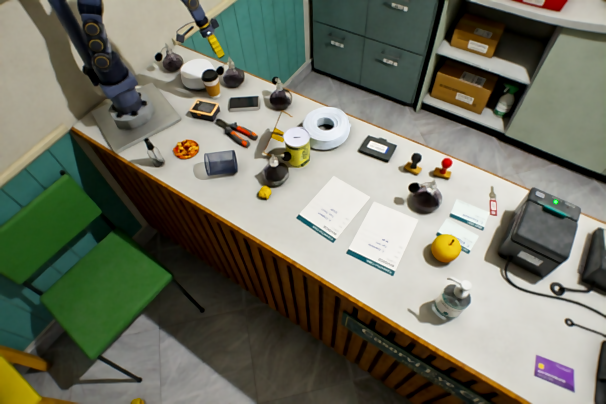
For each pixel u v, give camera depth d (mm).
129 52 1588
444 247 1023
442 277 1048
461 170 1249
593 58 1795
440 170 1226
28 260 1448
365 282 1054
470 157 2433
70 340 1932
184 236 1822
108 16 1434
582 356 908
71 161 1576
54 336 1912
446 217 1154
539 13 1768
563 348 921
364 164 1289
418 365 1148
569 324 949
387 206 1189
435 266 1068
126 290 1553
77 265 1631
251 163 1324
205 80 1438
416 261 1080
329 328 1481
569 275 1024
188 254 2171
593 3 1767
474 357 926
